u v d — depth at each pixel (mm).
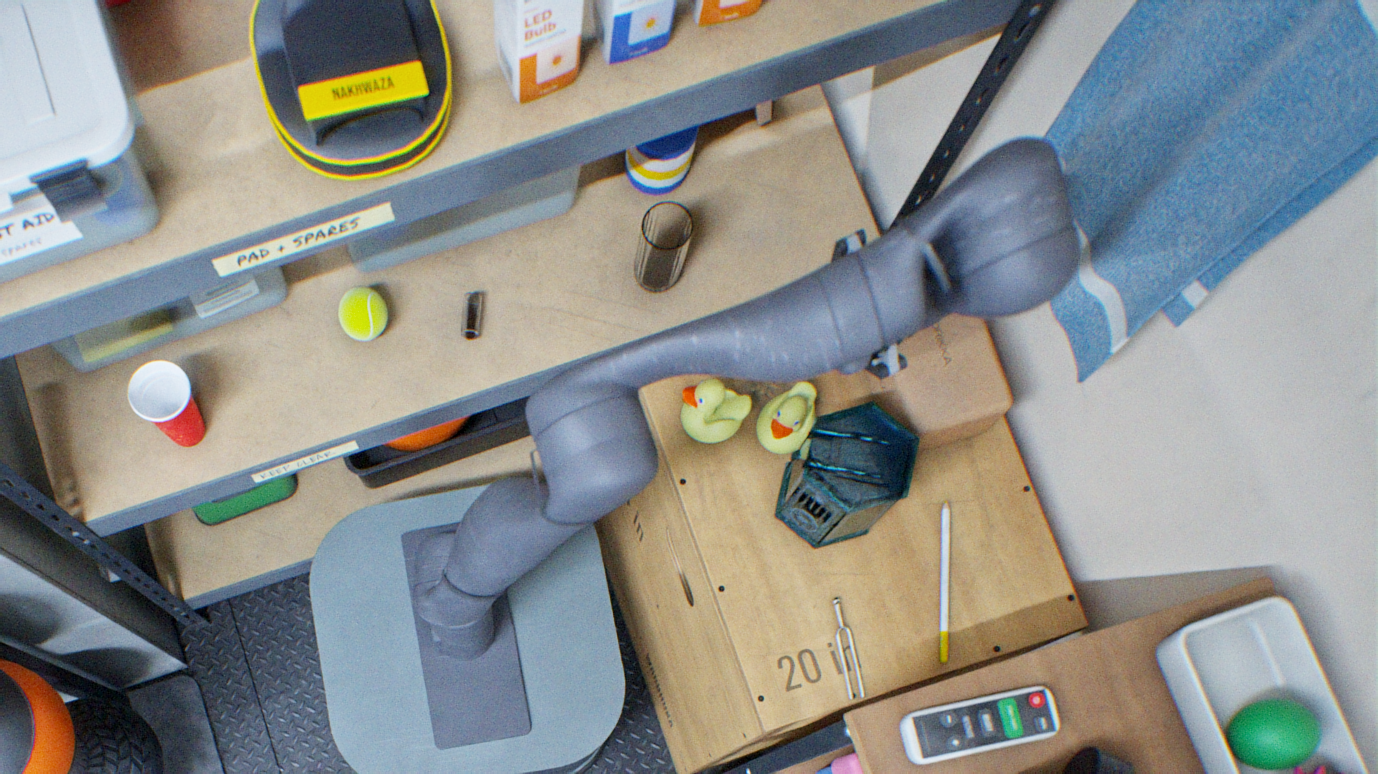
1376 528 793
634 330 1274
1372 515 793
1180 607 859
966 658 1112
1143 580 1070
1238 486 910
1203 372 908
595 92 861
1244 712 809
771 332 672
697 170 1292
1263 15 680
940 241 691
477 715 1437
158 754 1549
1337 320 770
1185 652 814
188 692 1769
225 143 873
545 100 862
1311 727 779
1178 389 942
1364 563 813
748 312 680
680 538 1205
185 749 1759
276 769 1757
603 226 1291
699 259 1280
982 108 1009
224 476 1281
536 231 1294
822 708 1114
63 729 1231
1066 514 1160
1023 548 1121
